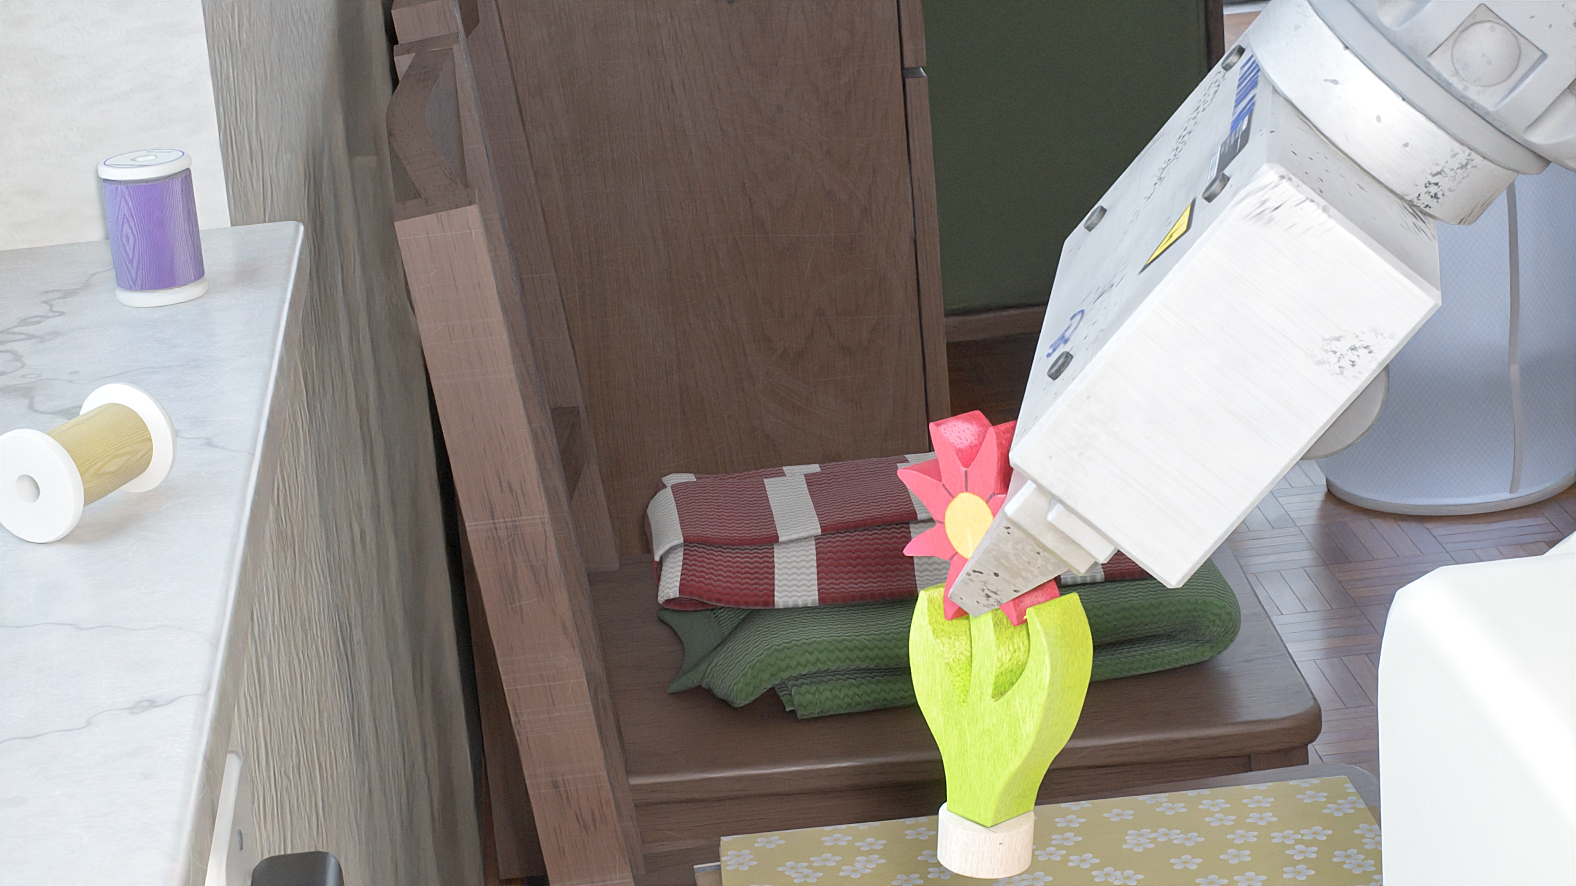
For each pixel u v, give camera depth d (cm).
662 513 214.6
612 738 182.1
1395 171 62.0
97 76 110.9
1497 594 54.5
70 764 67.5
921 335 269.6
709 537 209.5
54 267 108.8
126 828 64.1
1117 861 169.6
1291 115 62.0
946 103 393.4
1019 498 64.0
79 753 68.0
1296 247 59.1
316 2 174.0
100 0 110.1
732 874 171.9
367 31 228.7
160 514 82.8
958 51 392.0
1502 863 51.4
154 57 110.8
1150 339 60.2
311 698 125.5
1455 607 54.5
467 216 135.2
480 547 139.3
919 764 198.1
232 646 75.1
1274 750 198.5
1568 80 59.0
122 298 103.1
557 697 141.6
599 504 231.6
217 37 115.1
